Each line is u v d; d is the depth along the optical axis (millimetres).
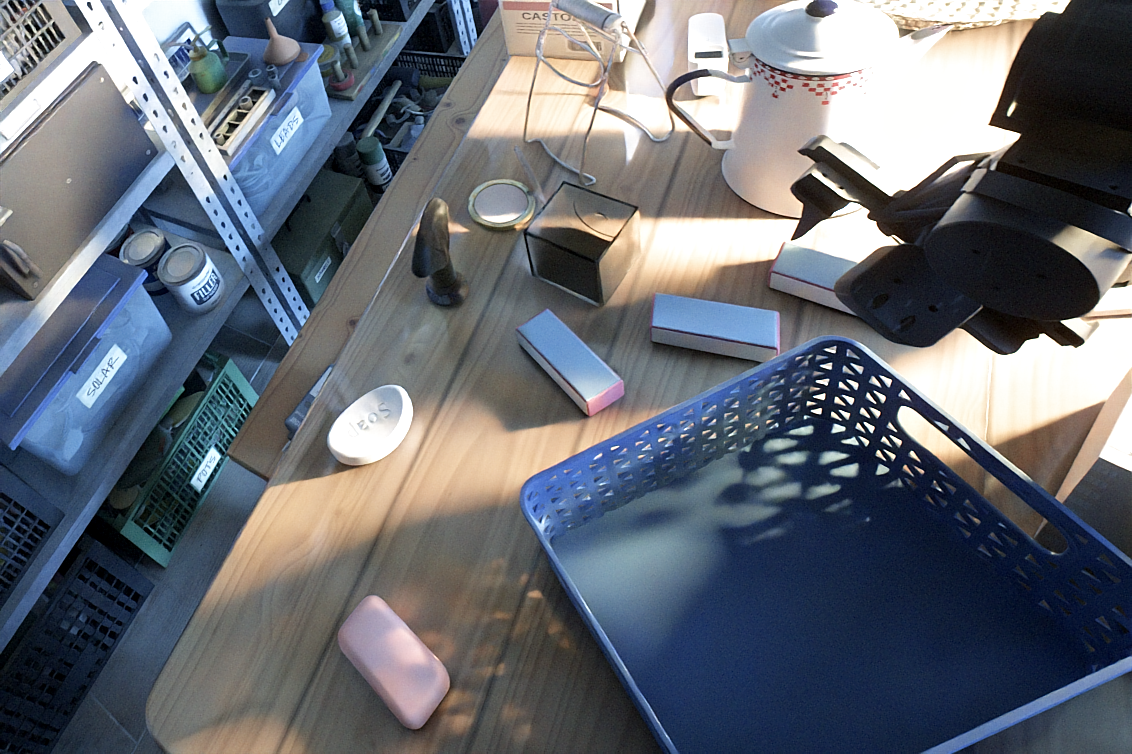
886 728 448
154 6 1707
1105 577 404
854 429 551
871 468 541
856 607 491
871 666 469
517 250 801
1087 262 325
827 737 455
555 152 878
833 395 552
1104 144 345
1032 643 450
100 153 1151
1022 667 444
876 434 530
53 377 1198
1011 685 441
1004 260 350
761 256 692
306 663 598
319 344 1212
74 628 1317
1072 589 428
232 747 577
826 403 562
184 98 1257
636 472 561
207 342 1412
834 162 485
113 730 1289
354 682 576
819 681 473
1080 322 423
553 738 508
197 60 1551
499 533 611
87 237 1162
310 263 1701
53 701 1289
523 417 671
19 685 1220
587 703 514
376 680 552
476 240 831
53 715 1294
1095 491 426
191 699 612
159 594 1428
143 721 1281
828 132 640
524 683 535
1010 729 433
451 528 628
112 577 1490
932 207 433
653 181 796
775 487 555
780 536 533
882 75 615
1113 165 336
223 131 1462
